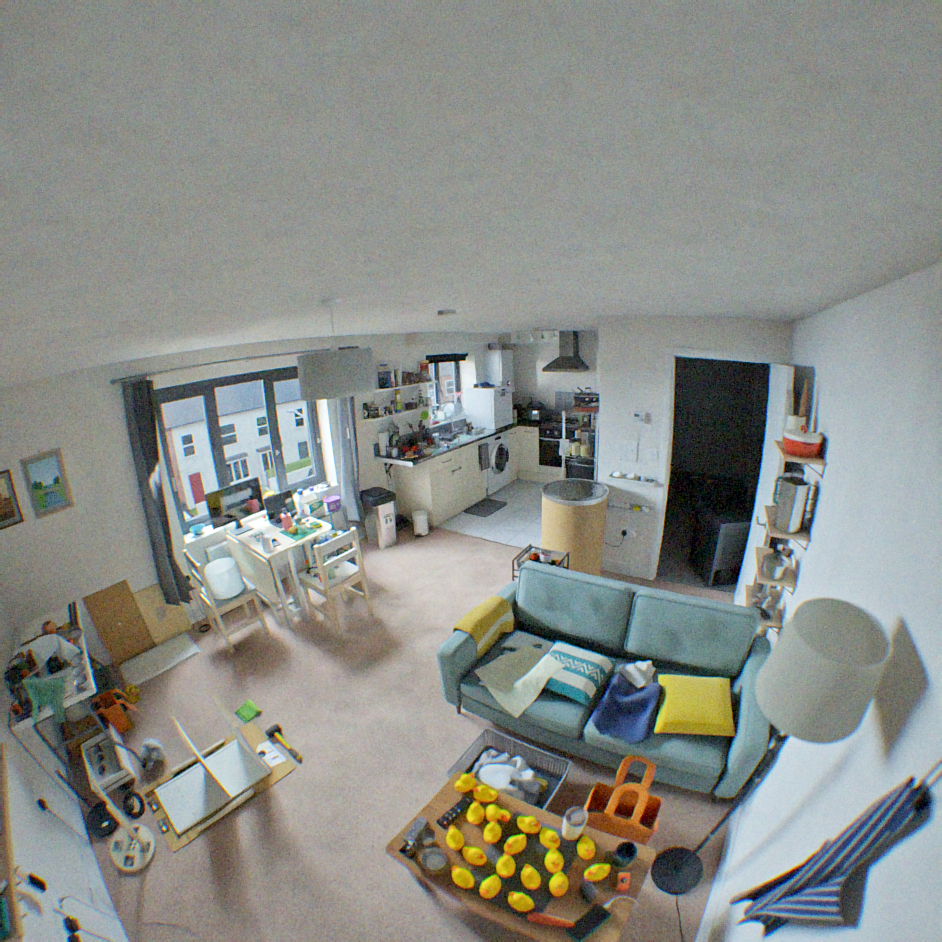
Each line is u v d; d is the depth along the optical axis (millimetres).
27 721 834
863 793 421
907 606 552
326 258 928
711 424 5992
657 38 182
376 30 184
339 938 793
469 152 438
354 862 1184
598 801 1441
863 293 919
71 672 1236
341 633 2943
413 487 4857
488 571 3850
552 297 2053
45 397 1694
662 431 3100
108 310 823
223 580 2578
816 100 189
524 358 6595
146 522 2517
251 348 3181
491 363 6316
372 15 165
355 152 403
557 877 865
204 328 1728
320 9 146
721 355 2649
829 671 528
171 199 381
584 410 3577
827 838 449
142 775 1337
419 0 155
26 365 1077
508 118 349
